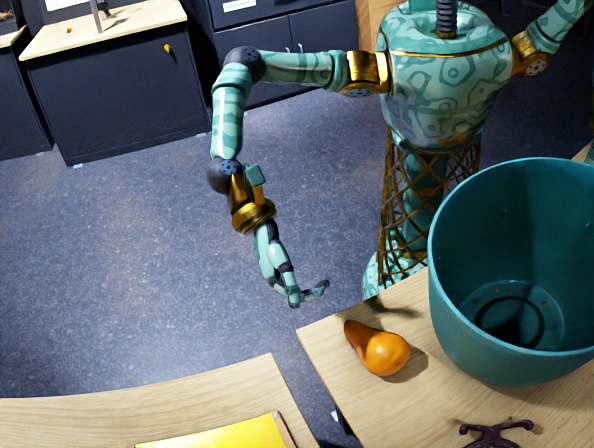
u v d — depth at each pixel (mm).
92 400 341
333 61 716
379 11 2856
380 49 842
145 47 2080
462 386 319
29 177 1908
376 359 356
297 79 685
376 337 390
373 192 1670
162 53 2126
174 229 1549
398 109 756
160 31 2094
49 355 831
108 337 963
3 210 1593
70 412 309
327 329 460
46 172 1967
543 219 453
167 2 2500
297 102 2593
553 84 2222
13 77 2014
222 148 514
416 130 741
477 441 230
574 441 176
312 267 1297
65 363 815
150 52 2097
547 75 2347
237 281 1255
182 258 1378
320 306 1112
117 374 815
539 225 457
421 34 708
